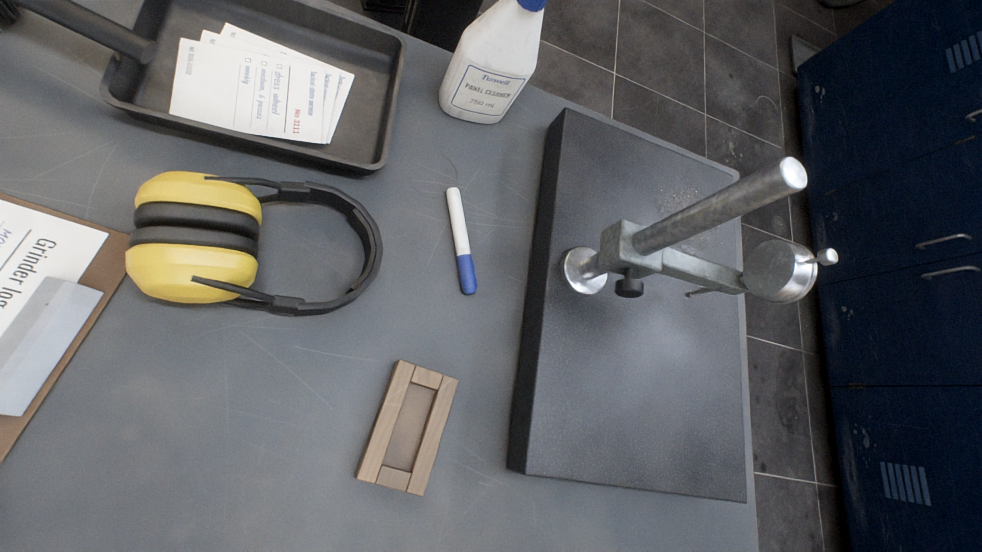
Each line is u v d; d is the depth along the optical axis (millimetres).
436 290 538
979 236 1503
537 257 566
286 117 520
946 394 1478
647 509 562
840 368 1778
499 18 471
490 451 510
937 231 1607
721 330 603
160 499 397
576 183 580
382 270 521
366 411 475
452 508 480
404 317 516
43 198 425
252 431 433
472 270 544
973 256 1503
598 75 1890
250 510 417
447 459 491
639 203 611
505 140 634
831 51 2177
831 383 1795
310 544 426
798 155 2259
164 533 392
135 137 465
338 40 573
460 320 539
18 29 455
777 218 2066
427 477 459
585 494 538
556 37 1860
